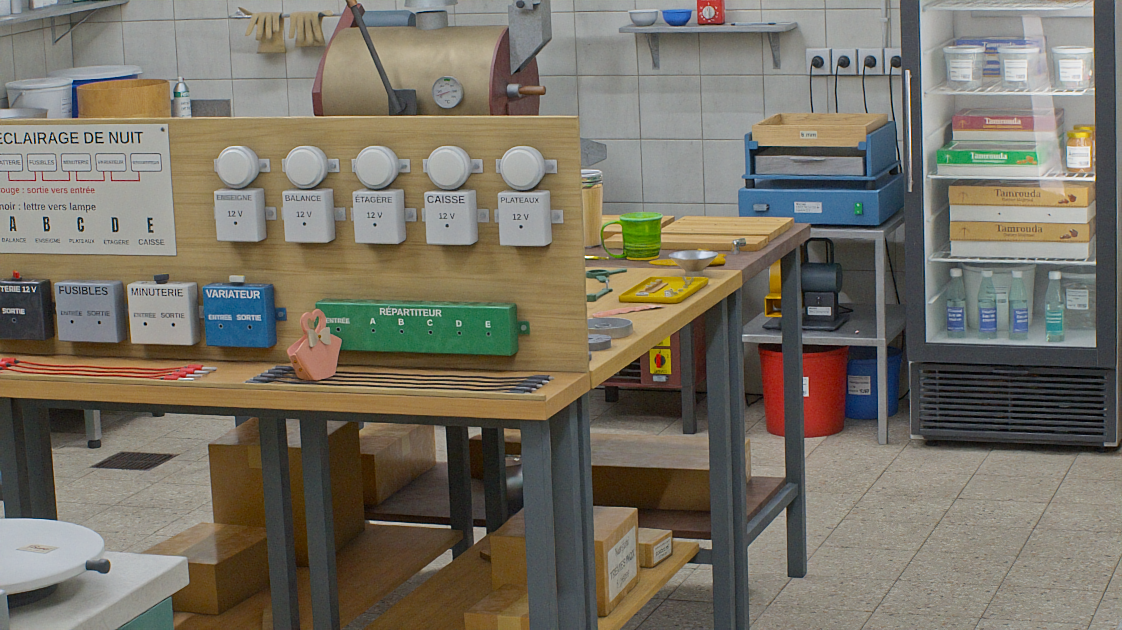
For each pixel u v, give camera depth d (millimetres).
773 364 7614
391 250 4716
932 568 6287
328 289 4776
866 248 7996
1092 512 6700
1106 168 7040
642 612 6058
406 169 4669
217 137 4790
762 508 5997
